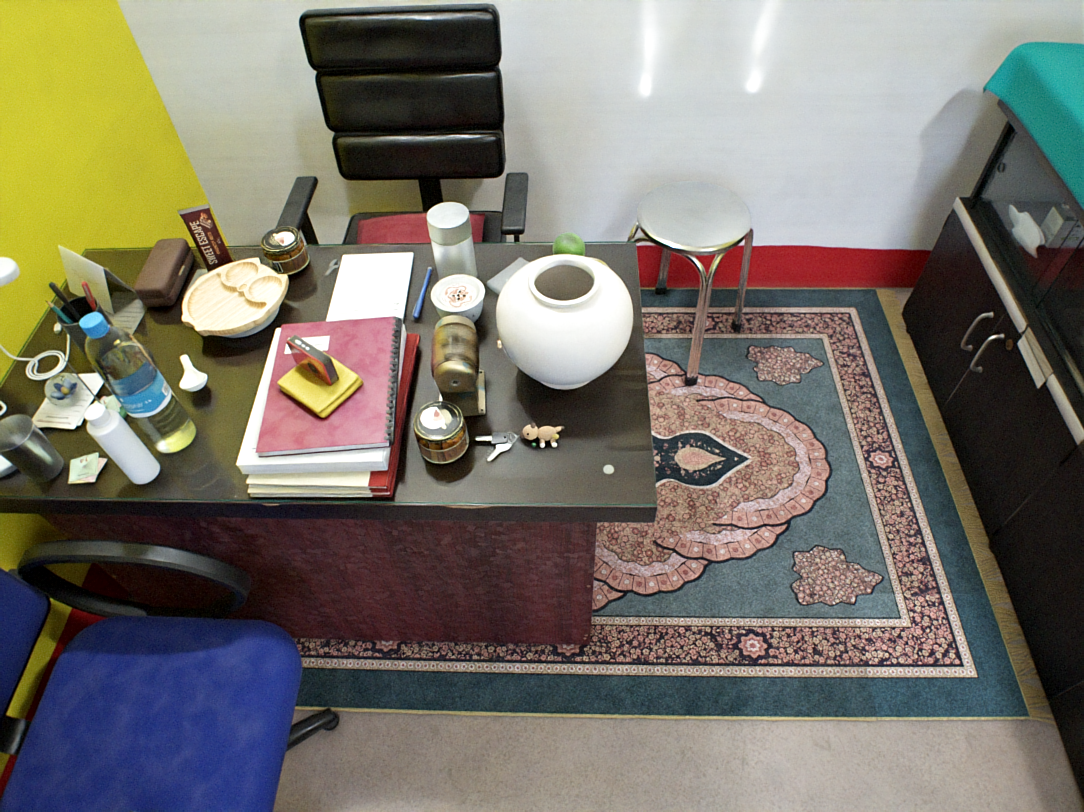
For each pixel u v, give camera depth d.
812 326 2.373
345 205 2.284
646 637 1.749
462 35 1.717
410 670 1.718
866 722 1.612
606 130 2.051
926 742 1.579
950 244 2.017
